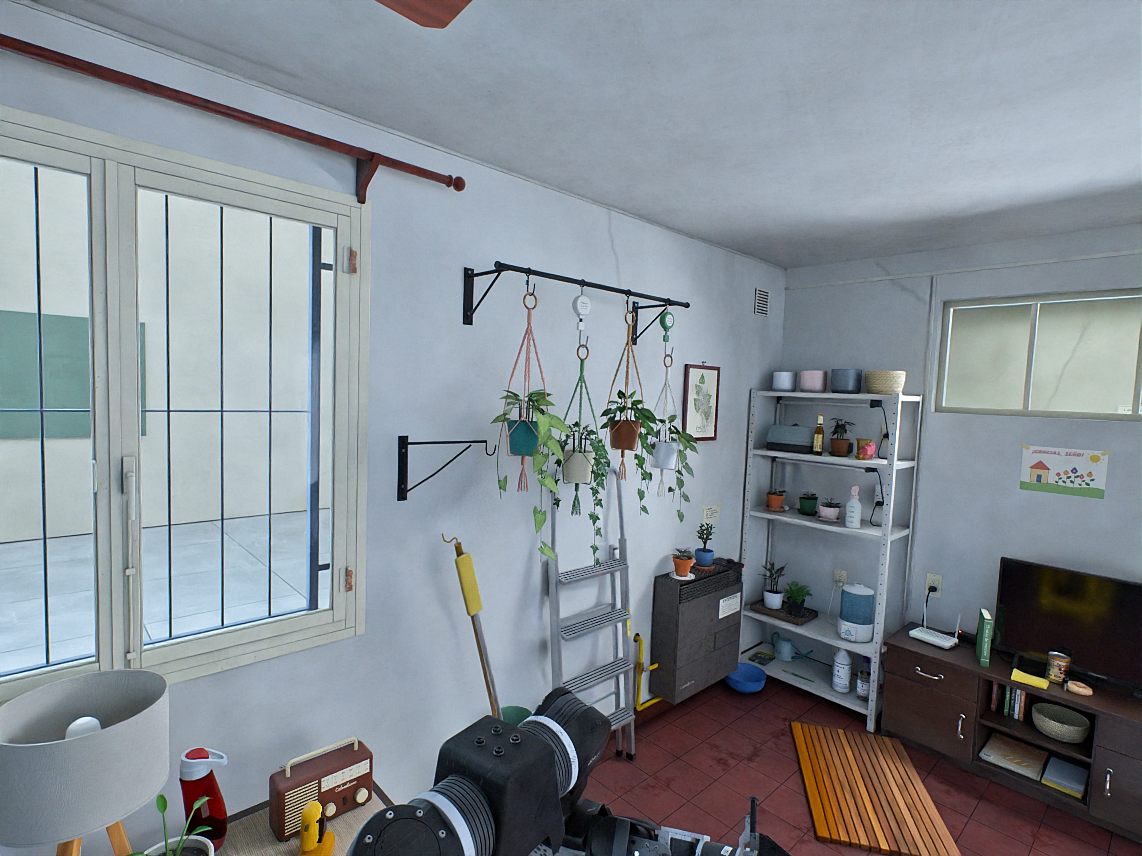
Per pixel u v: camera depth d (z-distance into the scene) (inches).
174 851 52.50
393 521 77.08
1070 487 104.76
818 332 137.34
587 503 101.71
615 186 89.96
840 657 123.94
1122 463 99.78
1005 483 111.73
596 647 106.17
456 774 26.63
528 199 88.03
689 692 115.93
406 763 81.21
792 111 64.32
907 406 123.84
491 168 83.05
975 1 45.69
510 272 86.81
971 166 77.23
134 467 56.70
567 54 55.07
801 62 54.89
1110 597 95.45
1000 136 68.34
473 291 82.53
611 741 110.13
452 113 67.92
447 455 81.89
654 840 32.32
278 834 58.47
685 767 103.30
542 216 90.10
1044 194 86.31
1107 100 59.50
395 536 77.44
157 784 49.83
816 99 61.55
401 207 74.50
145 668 59.27
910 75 56.36
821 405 137.15
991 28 48.88
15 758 43.11
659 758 105.56
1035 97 59.46
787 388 132.15
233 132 61.31
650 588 115.68
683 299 115.76
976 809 95.44
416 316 77.07
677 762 104.61
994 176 80.29
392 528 77.06
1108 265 100.59
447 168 78.48
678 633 111.82
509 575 91.11
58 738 52.44
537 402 76.02
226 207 61.12
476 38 53.10
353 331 71.06
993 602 113.47
